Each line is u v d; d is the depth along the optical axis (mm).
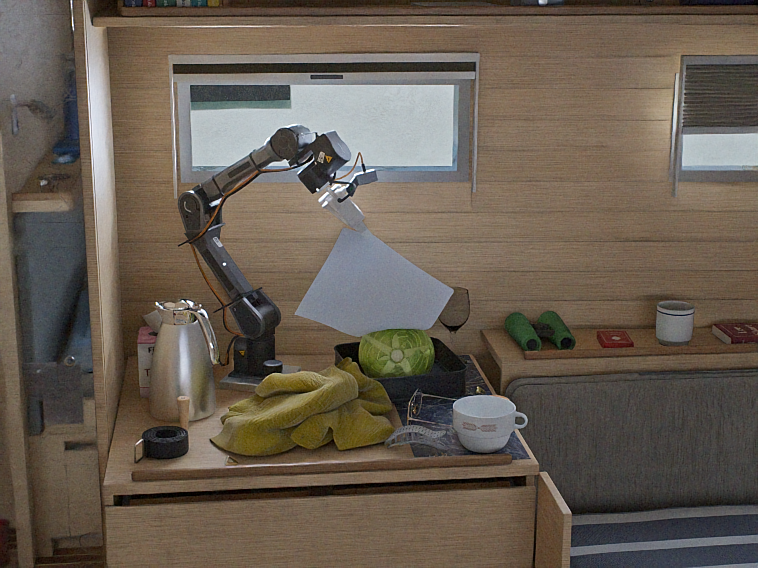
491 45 2839
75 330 2387
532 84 2868
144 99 2843
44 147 2292
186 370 2579
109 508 2332
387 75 2809
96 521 2493
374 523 2406
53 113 2278
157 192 2899
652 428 2776
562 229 2953
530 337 2819
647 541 2610
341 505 2388
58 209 2324
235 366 2814
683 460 2798
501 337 2949
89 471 2464
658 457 2789
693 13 2515
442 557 2442
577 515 2712
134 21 2382
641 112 2889
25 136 2283
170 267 2946
